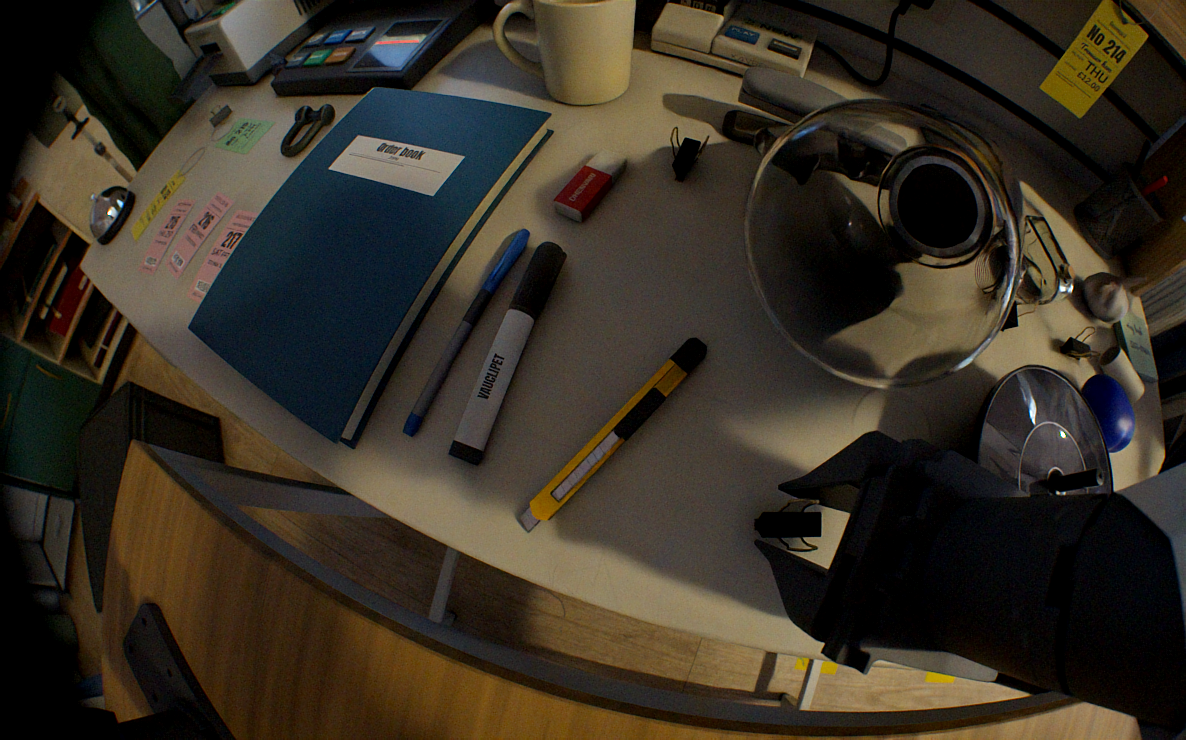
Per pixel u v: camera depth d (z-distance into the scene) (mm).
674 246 269
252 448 1007
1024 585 71
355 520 980
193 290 236
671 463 222
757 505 216
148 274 239
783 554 168
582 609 960
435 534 199
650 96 326
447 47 333
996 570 83
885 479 126
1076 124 316
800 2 374
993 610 78
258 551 160
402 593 927
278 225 238
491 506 207
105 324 918
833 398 240
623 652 927
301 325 213
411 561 961
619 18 246
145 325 221
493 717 147
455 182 255
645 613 193
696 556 205
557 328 244
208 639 133
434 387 220
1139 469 235
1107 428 207
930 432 236
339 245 234
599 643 931
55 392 624
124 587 126
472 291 249
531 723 148
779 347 249
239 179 281
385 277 227
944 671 101
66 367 685
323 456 206
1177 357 359
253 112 320
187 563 147
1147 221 270
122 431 580
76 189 690
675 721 156
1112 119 276
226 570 151
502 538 202
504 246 262
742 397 237
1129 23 110
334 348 209
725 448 226
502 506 207
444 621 839
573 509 210
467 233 258
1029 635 64
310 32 373
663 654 930
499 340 222
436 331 239
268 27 306
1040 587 67
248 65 312
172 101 268
